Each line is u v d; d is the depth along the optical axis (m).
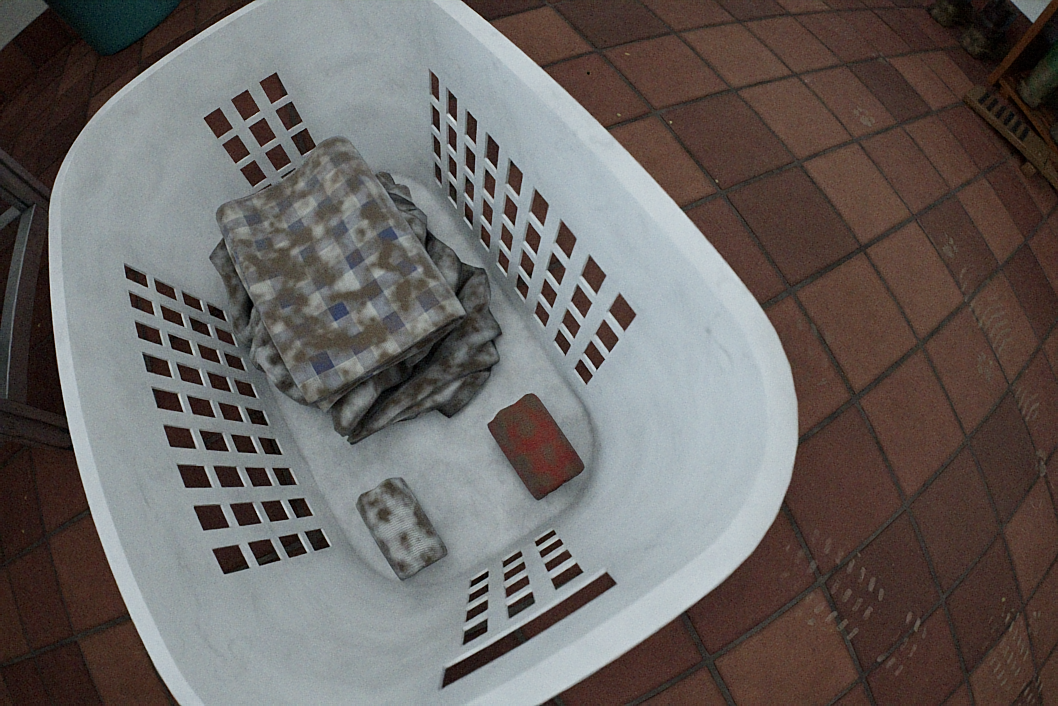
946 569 0.434
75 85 0.713
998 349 0.516
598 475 0.445
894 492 0.466
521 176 0.579
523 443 0.431
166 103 0.343
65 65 0.756
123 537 0.206
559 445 0.433
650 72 0.637
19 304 0.401
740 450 0.239
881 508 0.461
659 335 0.308
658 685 0.417
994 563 0.429
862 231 0.563
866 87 0.657
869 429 0.490
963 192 0.596
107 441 0.233
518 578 0.340
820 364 0.511
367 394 0.397
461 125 0.396
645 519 0.294
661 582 0.203
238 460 0.367
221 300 0.493
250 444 0.486
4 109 0.738
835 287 0.539
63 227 0.267
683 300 0.268
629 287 0.310
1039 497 0.450
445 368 0.462
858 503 0.464
